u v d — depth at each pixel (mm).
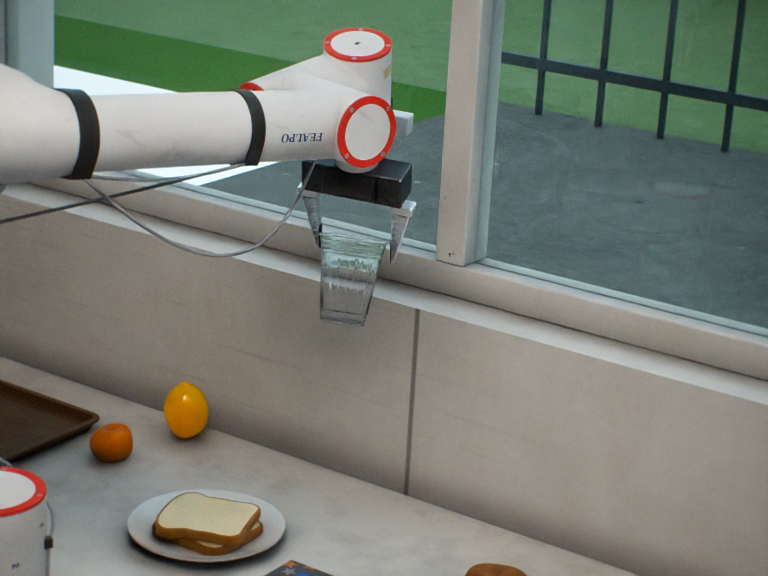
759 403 2090
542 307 2313
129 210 2695
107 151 1747
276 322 2486
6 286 2785
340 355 2434
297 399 2497
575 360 2220
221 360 2562
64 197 2742
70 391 2662
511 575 2087
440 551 2233
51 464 2415
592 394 2218
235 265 2504
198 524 2196
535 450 2287
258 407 2542
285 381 2502
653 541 2217
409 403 2385
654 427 2178
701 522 2172
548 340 2252
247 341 2525
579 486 2261
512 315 2335
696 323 2207
